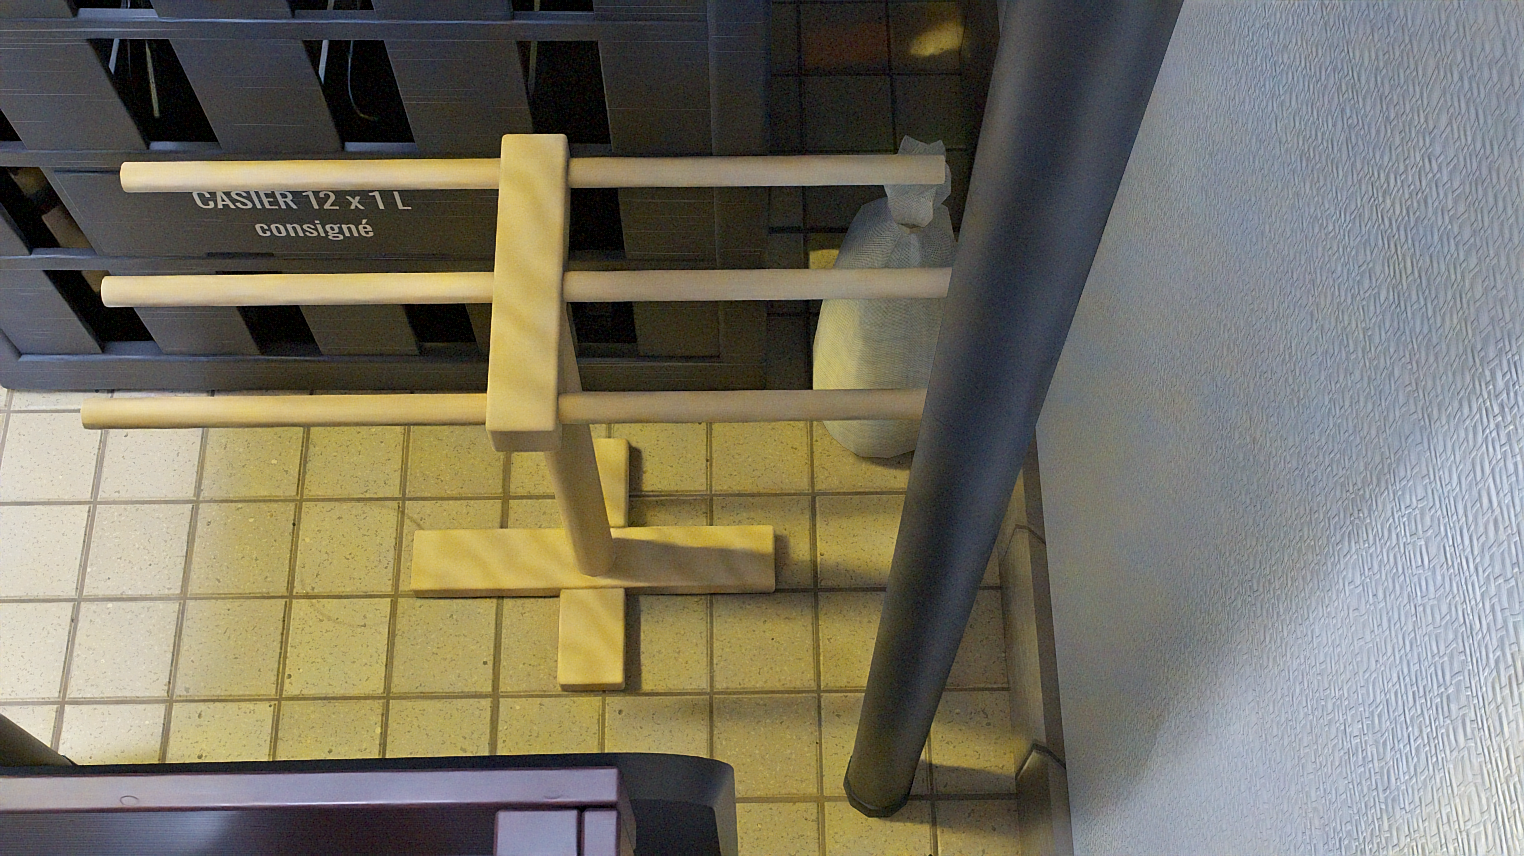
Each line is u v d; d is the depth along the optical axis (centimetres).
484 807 43.9
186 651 85.3
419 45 64.9
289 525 88.2
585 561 83.8
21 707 84.0
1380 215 37.9
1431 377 35.2
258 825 45.3
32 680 84.6
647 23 63.6
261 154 71.3
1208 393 52.1
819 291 61.4
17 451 89.8
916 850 81.5
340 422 59.2
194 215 75.5
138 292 61.0
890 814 81.5
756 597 86.7
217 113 68.9
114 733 83.5
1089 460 70.2
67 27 63.8
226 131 70.0
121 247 77.9
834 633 85.9
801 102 99.5
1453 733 34.4
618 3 62.7
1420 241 35.7
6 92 67.6
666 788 49.1
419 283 61.1
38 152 71.2
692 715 84.1
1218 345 51.0
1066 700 75.9
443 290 61.2
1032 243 34.9
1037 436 82.5
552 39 64.5
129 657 85.2
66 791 43.8
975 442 43.7
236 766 48.3
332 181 63.2
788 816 82.1
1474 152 33.0
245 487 89.0
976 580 54.1
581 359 87.8
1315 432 42.4
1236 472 49.3
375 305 83.1
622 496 87.4
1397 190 36.9
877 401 59.3
